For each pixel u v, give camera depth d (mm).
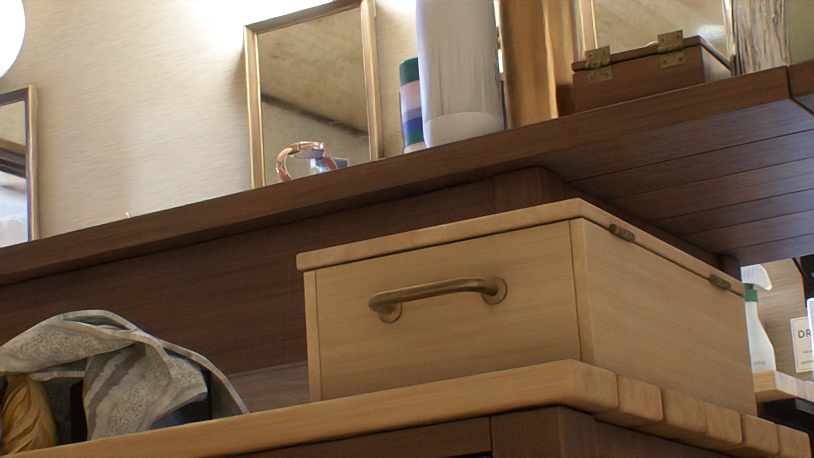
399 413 1171
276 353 1827
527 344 1197
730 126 1654
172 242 1891
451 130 1752
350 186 1784
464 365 1214
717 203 1881
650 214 1904
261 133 4238
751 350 3127
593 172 1757
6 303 1999
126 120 4452
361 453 1188
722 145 1704
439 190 1773
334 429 1191
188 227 1865
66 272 1968
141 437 1261
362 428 1183
